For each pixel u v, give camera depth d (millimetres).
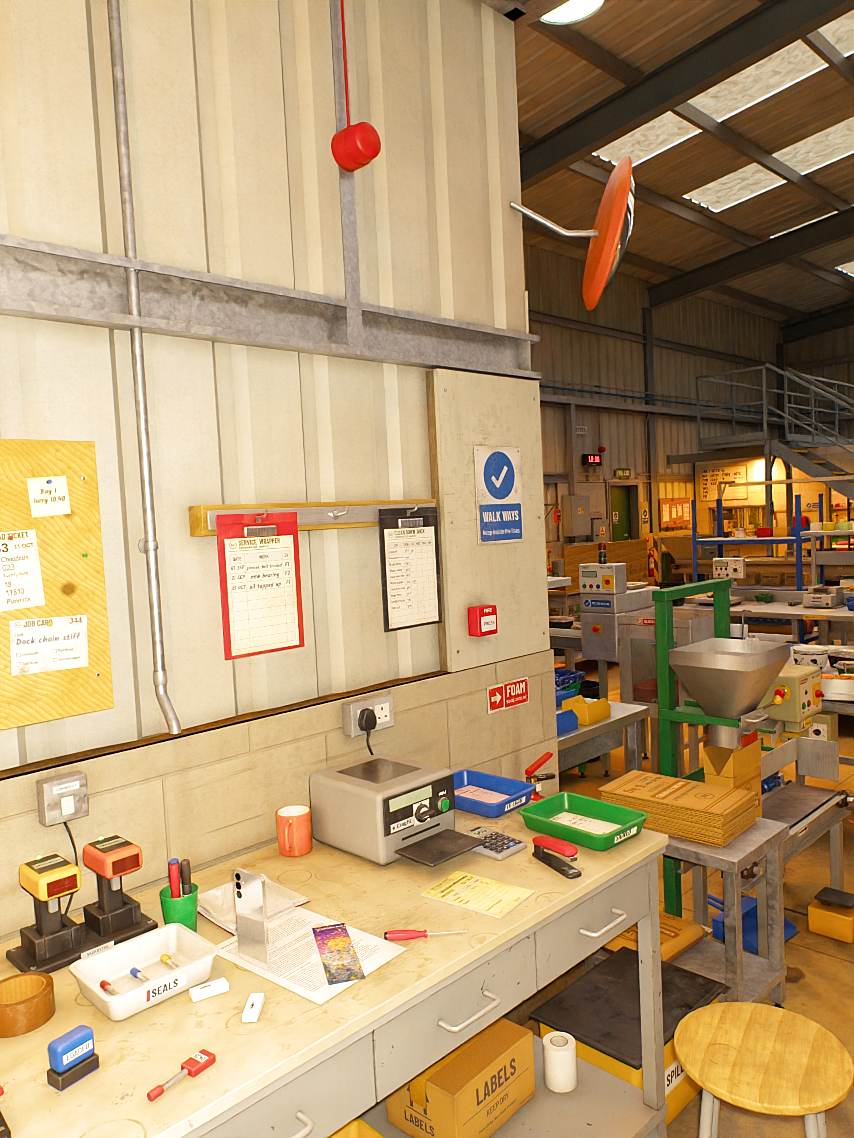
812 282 16036
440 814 1946
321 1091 1274
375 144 2129
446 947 1493
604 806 2058
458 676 2504
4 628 1594
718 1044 1625
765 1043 1621
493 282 2730
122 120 1785
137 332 1813
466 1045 1994
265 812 2029
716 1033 1659
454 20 2551
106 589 1810
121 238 1854
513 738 2687
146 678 1905
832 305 17833
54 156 1724
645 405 14386
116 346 1849
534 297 12486
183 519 1935
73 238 1753
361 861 1889
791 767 5241
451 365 2475
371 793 1842
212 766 1927
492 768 2617
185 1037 1266
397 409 2405
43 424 1714
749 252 13300
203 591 1973
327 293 2221
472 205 2616
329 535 2253
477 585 2560
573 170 9892
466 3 2588
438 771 1965
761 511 18053
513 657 2684
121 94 1783
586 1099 2021
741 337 17322
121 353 1857
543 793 2801
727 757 3174
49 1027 1309
